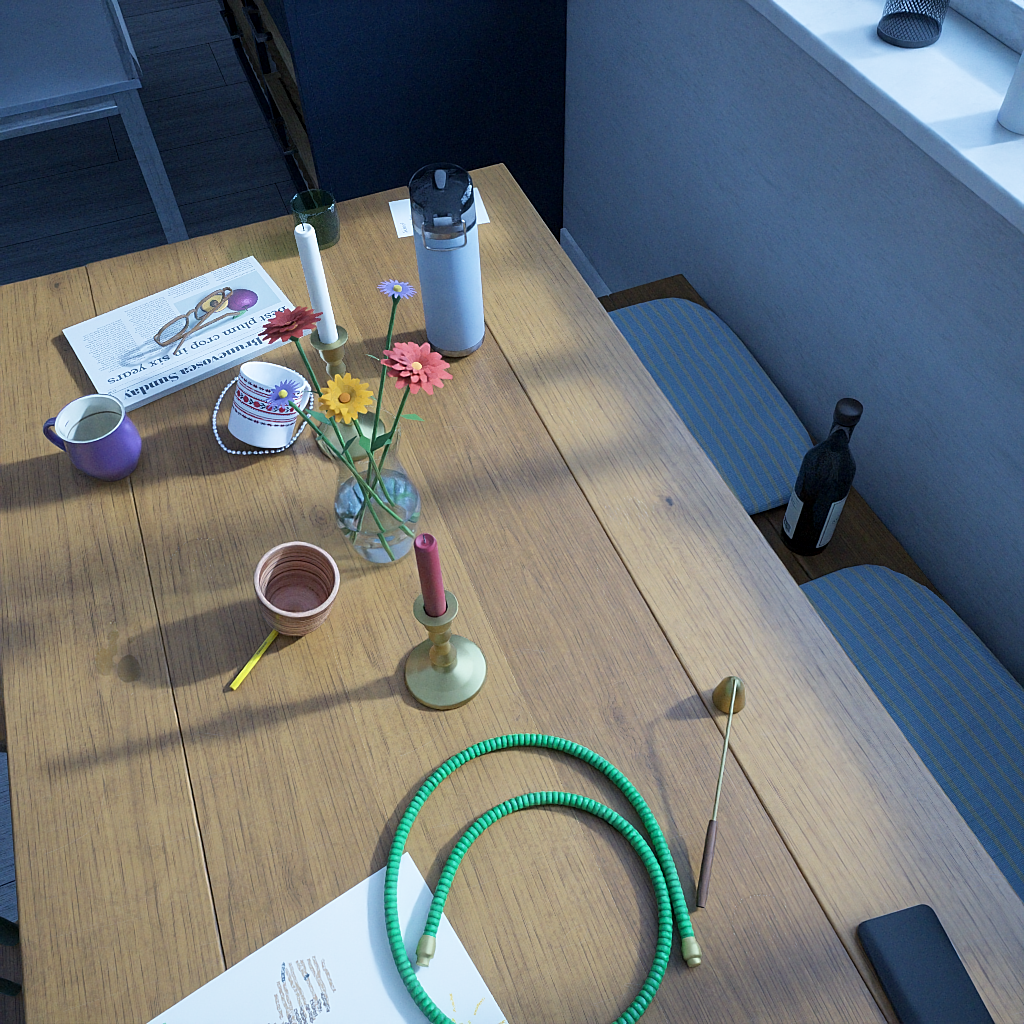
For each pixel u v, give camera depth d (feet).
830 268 4.984
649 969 2.834
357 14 6.499
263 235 5.038
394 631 3.555
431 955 2.833
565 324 4.551
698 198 6.048
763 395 5.470
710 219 5.987
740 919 2.911
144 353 4.455
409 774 3.217
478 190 5.225
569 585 3.655
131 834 3.126
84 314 4.694
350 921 2.939
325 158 7.158
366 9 6.497
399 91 6.992
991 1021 2.707
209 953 2.900
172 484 4.021
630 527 3.813
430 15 6.681
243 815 3.151
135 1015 2.806
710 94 5.557
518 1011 2.778
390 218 5.096
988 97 4.100
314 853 3.069
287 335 3.077
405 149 7.340
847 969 2.821
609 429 4.135
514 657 3.474
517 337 4.506
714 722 3.305
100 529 3.888
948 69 4.246
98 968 2.886
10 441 4.196
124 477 4.033
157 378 4.352
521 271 4.799
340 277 4.812
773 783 3.162
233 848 3.087
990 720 4.227
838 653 3.445
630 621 3.551
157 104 10.556
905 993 2.754
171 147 10.040
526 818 3.115
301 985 2.837
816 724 3.283
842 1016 2.749
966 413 4.367
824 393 5.388
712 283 6.212
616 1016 2.763
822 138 4.730
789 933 2.884
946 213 4.110
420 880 3.005
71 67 6.343
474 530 3.827
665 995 2.792
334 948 2.894
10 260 8.963
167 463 4.093
